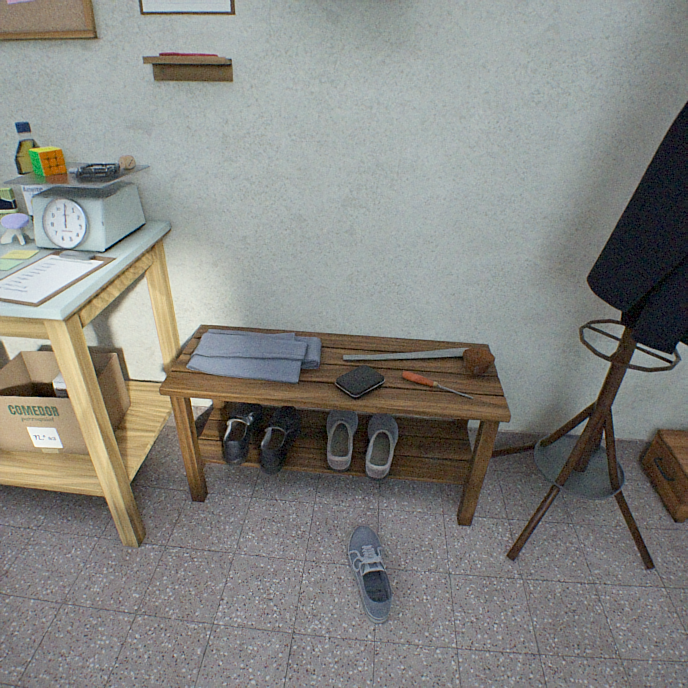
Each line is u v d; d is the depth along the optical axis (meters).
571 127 1.131
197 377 1.264
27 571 1.239
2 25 1.096
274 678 1.051
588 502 1.506
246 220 1.326
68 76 1.160
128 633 1.120
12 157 1.280
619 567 1.308
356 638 1.134
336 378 1.242
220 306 1.480
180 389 1.219
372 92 1.130
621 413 1.569
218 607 1.188
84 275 1.002
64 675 1.030
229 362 1.288
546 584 1.264
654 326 0.930
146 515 1.415
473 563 1.315
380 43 1.074
